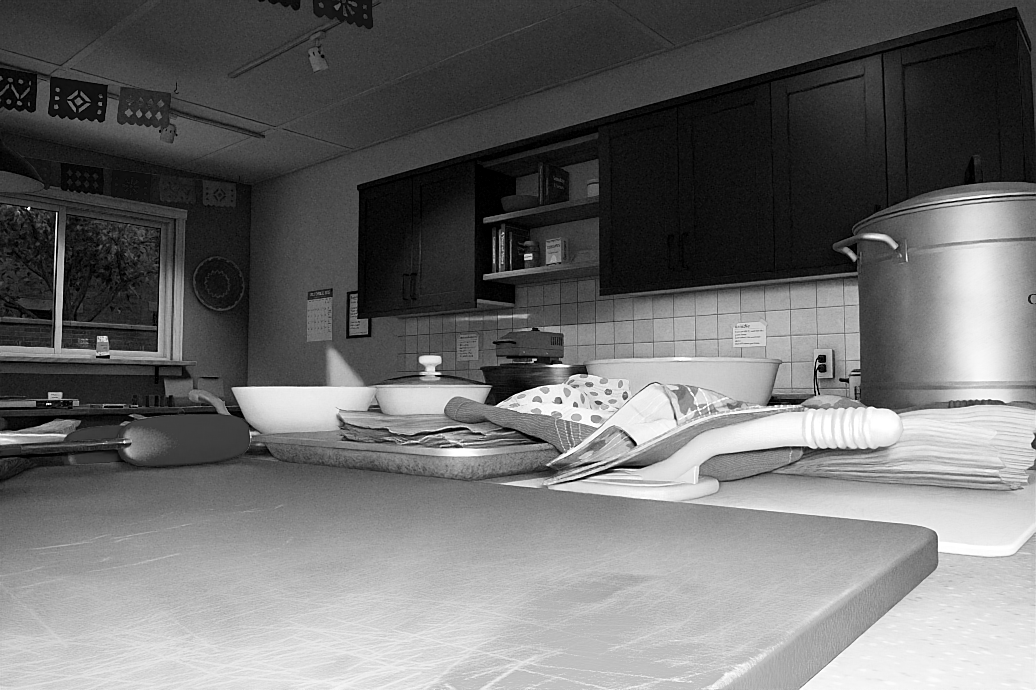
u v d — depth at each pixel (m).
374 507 0.300
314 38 3.447
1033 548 0.277
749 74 3.410
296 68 3.878
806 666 0.149
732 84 3.091
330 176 5.413
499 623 0.151
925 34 2.628
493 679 0.121
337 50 3.674
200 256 5.752
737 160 3.084
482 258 4.047
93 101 3.708
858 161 2.778
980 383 0.926
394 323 4.898
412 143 4.860
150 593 0.172
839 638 0.165
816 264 2.856
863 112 2.773
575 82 4.040
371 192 4.579
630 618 0.154
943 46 2.601
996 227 0.927
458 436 0.553
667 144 3.288
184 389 5.473
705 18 3.359
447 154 4.648
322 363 5.379
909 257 0.992
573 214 3.850
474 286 3.995
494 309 4.332
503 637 0.142
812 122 2.893
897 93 2.693
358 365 5.117
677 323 3.582
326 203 5.429
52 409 4.515
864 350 1.083
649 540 0.234
